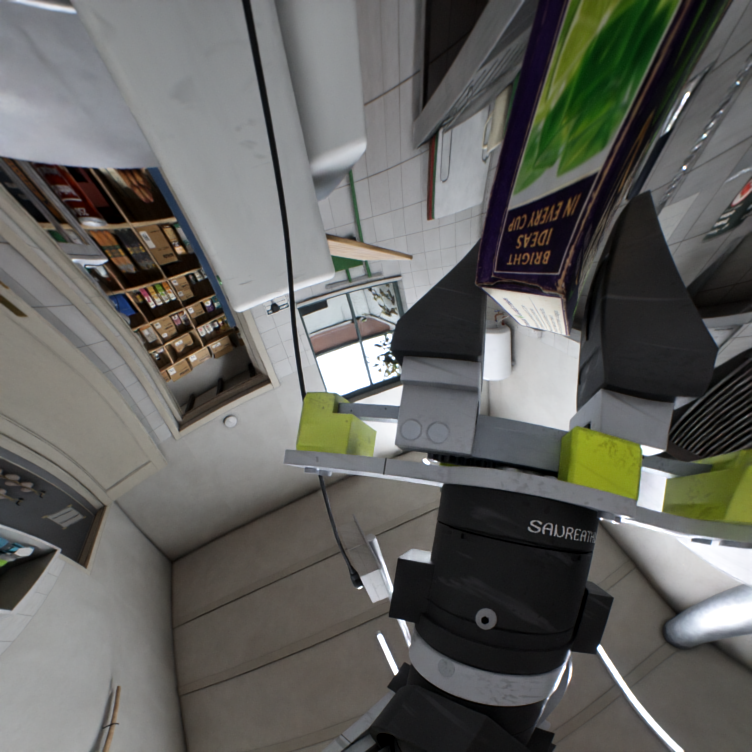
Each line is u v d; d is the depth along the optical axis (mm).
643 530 2000
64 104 483
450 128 1466
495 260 67
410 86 1529
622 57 52
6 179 2948
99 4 357
